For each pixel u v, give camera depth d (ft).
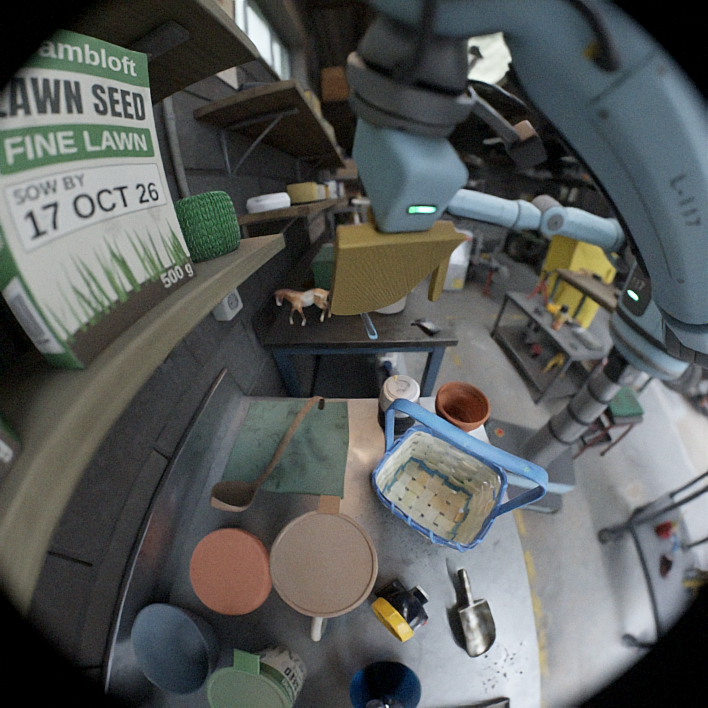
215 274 0.504
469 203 1.528
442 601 0.633
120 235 0.272
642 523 1.046
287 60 2.792
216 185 1.389
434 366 2.500
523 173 14.064
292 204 1.766
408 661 0.400
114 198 0.237
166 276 0.409
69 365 0.213
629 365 1.252
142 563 0.523
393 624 0.457
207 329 1.460
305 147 2.546
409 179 0.272
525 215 1.462
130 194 0.270
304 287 3.429
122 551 0.490
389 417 0.885
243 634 0.492
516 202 1.507
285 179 2.917
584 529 1.990
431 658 0.394
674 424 2.496
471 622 0.506
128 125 0.202
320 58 4.242
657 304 0.265
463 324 7.312
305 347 2.280
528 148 0.283
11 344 0.250
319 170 5.189
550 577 1.623
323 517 0.846
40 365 0.236
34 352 0.289
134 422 0.803
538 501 2.429
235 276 0.584
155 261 0.374
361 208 6.766
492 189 16.248
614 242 1.280
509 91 6.139
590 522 2.032
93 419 0.186
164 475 0.889
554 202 1.314
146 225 0.331
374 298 0.772
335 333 2.337
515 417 4.212
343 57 5.360
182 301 0.389
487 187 16.210
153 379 0.963
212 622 0.508
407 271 0.577
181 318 0.384
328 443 1.437
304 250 4.121
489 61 4.179
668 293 0.195
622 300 1.263
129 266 0.307
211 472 1.247
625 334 1.217
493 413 4.389
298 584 0.605
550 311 4.637
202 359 1.398
